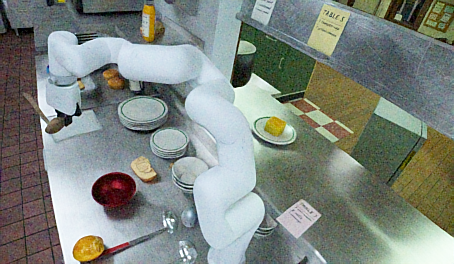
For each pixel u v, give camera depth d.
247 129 0.553
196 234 0.872
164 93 1.519
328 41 0.569
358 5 7.958
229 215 0.592
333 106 3.847
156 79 0.555
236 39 1.077
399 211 0.762
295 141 0.973
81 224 0.814
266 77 3.527
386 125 1.957
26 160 2.048
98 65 0.633
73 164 1.013
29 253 1.467
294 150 0.928
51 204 1.776
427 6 6.366
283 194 0.751
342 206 0.746
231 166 0.571
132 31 1.163
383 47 0.479
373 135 2.055
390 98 0.473
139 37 1.109
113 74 1.598
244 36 3.681
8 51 3.628
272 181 0.787
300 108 3.606
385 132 1.983
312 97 3.963
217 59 1.083
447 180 2.836
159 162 1.116
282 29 0.670
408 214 0.756
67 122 0.778
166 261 0.775
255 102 1.160
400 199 0.807
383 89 0.482
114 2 1.339
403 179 2.716
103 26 1.223
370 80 0.500
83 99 1.393
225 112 0.511
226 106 0.512
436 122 0.414
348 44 0.536
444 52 0.400
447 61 0.398
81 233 0.789
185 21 1.170
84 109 1.328
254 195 0.658
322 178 0.833
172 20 1.277
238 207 0.614
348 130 3.359
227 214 0.593
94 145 1.124
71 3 1.462
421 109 0.431
